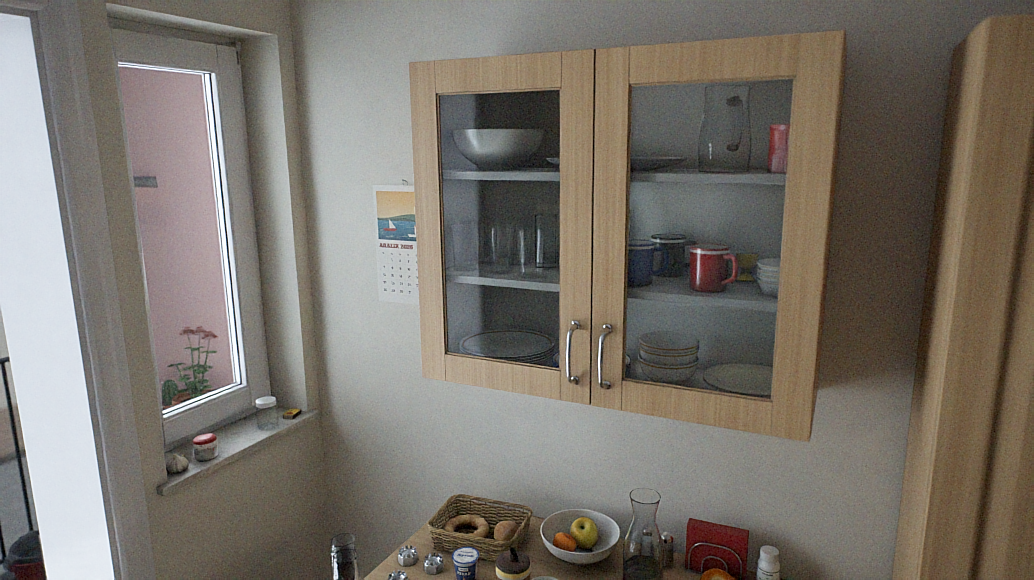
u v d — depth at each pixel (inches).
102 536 65.84
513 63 55.86
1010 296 41.06
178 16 67.73
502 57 56.18
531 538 73.48
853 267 59.11
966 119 43.16
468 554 66.22
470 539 68.94
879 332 59.19
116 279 64.02
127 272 64.94
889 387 59.68
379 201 79.82
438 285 63.37
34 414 67.03
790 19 57.60
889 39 54.79
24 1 54.77
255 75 81.73
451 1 71.10
